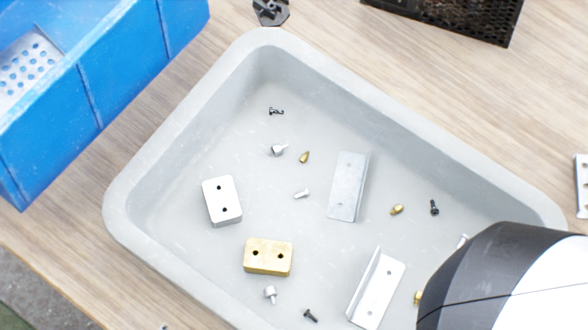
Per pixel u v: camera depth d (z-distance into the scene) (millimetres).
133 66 899
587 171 910
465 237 875
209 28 968
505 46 957
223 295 812
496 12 918
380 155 912
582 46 962
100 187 903
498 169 857
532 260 421
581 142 923
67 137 878
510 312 411
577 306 400
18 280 1546
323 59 898
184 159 895
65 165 905
